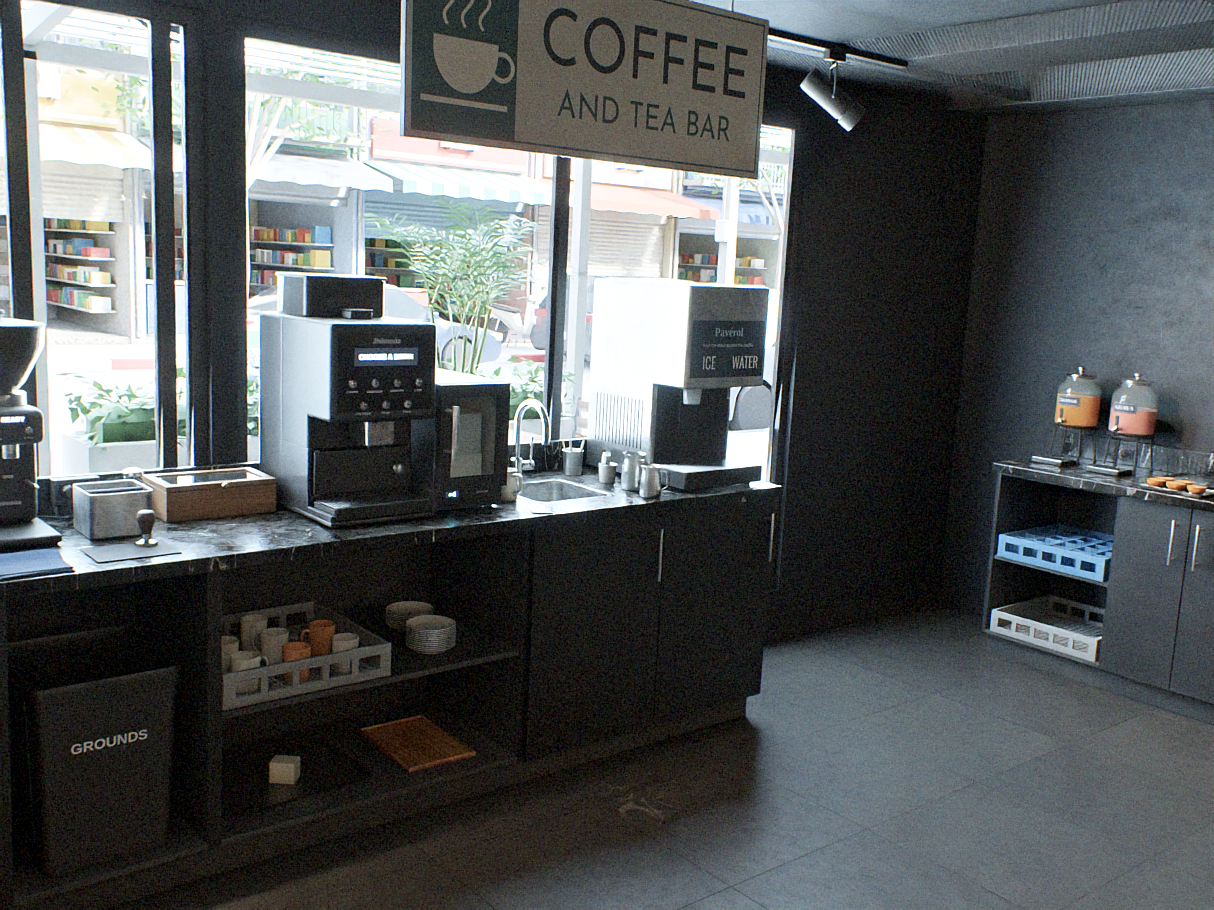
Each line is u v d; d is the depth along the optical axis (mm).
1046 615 5637
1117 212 5358
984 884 3360
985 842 3609
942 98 5282
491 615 3832
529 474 4280
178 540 3090
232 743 3745
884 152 5370
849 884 3317
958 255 5859
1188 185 5112
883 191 5409
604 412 4369
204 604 3041
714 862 3397
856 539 5696
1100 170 5406
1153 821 3818
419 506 3457
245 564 3009
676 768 4013
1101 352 5457
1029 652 5288
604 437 4379
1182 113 5114
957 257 5856
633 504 3841
